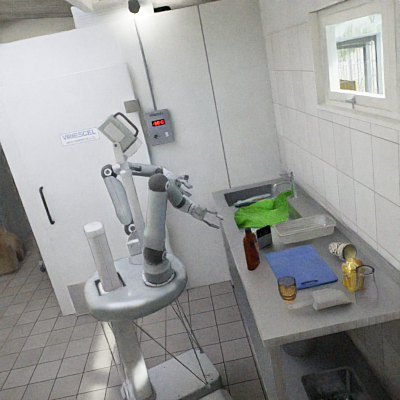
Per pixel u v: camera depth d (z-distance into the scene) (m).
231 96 3.095
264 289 1.778
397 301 1.531
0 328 3.570
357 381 1.884
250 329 2.603
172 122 3.119
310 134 2.379
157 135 3.070
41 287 4.170
